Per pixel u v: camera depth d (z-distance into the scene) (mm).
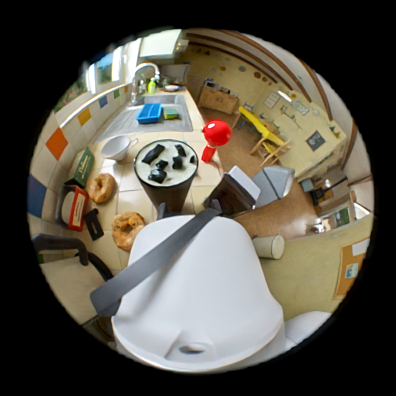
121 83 242
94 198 158
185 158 104
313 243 636
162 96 564
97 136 233
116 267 144
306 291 172
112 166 223
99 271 104
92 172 193
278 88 1091
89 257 112
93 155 197
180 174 95
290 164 2050
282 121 1775
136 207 210
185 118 395
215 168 313
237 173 160
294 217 1777
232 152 1819
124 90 278
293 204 1936
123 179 222
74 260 59
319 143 931
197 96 2266
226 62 827
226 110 2645
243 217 1347
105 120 274
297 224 1743
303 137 1346
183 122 378
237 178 156
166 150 102
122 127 292
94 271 90
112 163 225
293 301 178
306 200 2447
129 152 254
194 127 380
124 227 169
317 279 178
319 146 965
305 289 193
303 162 1611
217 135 196
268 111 2075
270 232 1398
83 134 154
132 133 282
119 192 209
